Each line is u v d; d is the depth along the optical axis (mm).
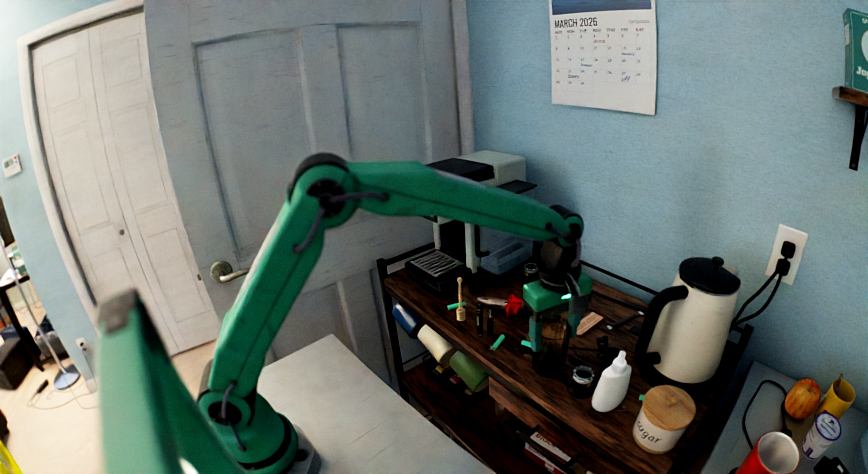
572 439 550
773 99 467
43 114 1108
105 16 1159
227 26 730
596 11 709
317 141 975
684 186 689
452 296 923
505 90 1033
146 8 589
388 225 1199
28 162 1091
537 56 899
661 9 588
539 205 480
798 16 359
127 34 1289
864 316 368
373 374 789
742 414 478
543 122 961
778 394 484
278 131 904
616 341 706
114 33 1239
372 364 1334
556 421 577
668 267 773
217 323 2069
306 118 946
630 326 742
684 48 584
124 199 1545
